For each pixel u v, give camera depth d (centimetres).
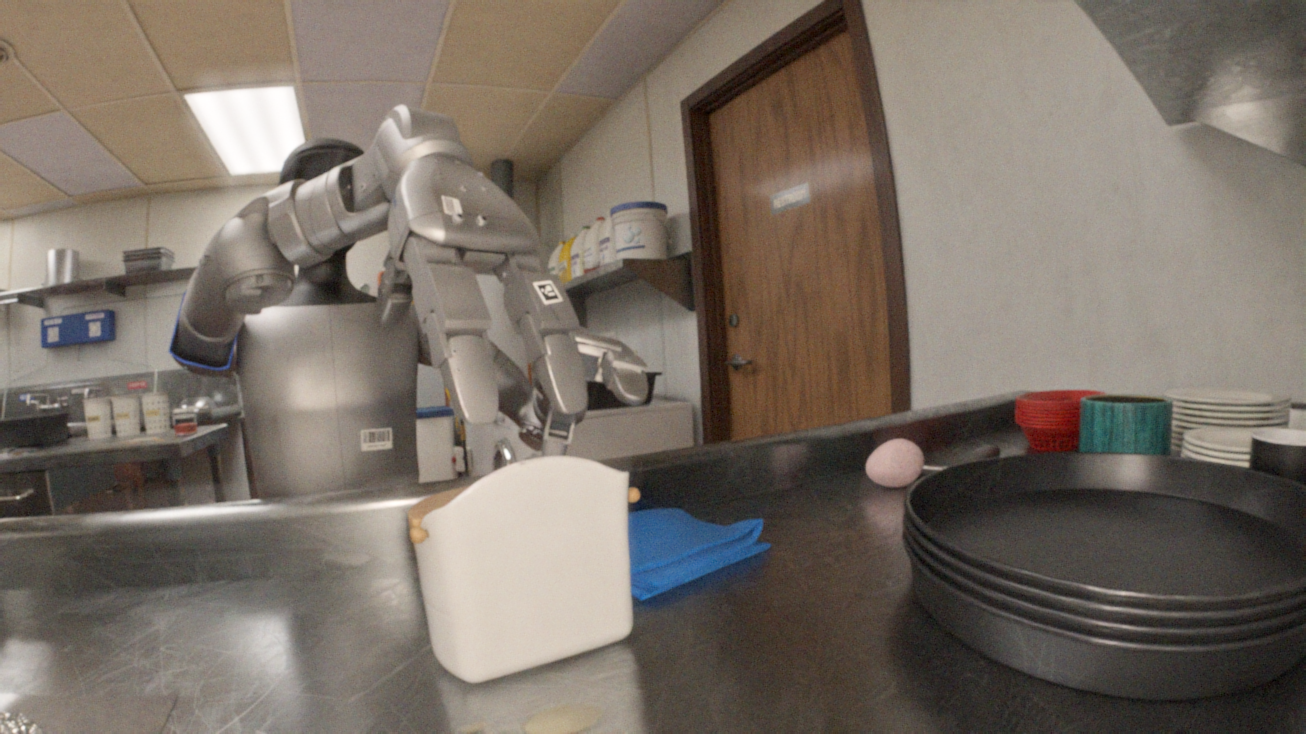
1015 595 23.4
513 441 270.0
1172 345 72.5
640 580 41.6
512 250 30.1
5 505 92.9
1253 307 56.0
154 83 161.2
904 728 21.5
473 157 332.1
